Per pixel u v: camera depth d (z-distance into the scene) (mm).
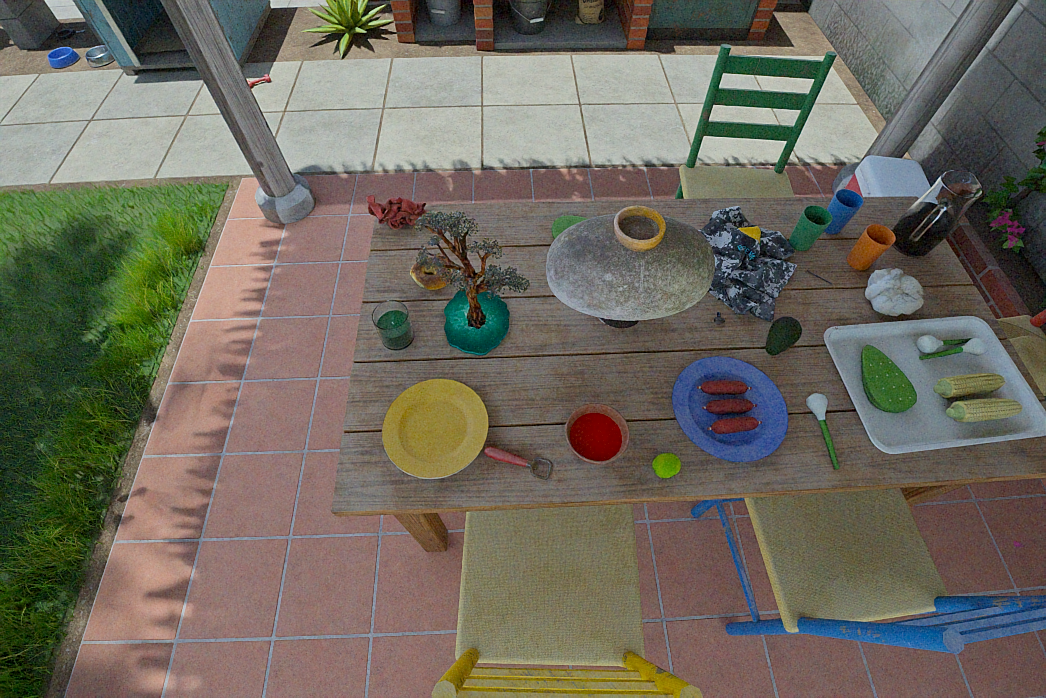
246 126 2012
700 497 1006
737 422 1045
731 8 3173
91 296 2165
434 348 1169
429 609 1550
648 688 819
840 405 1105
